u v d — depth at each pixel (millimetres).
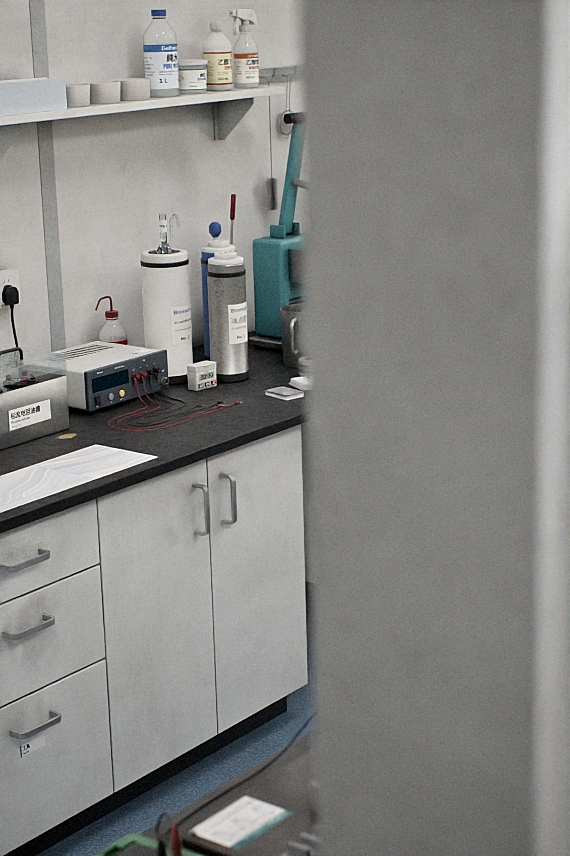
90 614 3448
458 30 650
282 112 4797
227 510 3766
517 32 634
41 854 3524
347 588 748
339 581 750
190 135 4494
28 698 3335
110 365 3943
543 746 705
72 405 3938
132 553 3526
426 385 696
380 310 702
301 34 696
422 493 710
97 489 3361
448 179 667
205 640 3768
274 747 3988
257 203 4763
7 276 3982
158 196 4425
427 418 700
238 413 3897
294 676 4068
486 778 723
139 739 3630
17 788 3346
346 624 753
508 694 706
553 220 649
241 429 3757
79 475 3435
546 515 678
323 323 723
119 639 3531
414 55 664
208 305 4188
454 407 690
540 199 644
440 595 716
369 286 703
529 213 648
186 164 4497
